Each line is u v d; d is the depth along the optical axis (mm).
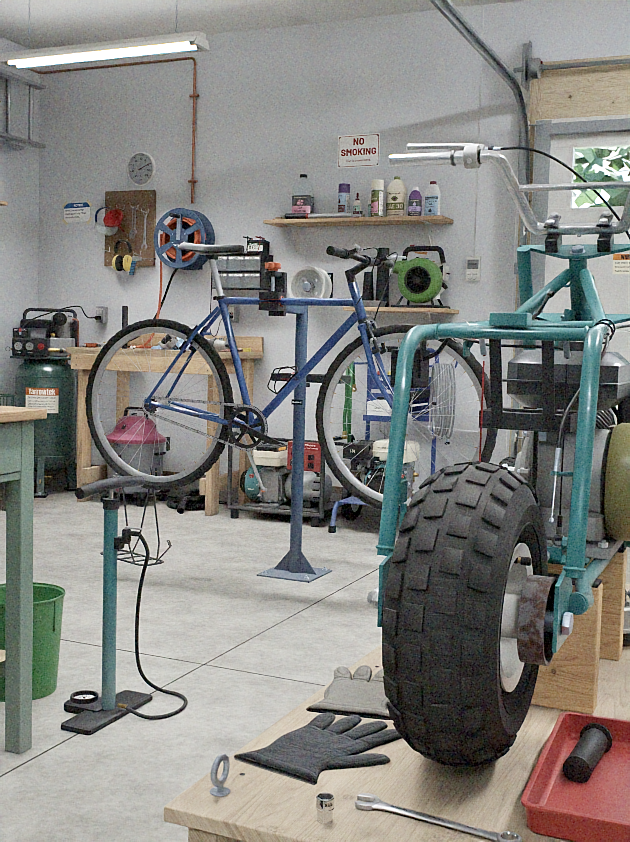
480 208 5402
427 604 1086
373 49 5592
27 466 2327
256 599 3830
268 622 3522
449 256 5485
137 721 2584
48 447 6107
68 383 6161
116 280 6353
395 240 5603
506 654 1271
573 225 1774
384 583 1266
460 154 1733
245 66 5911
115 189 6318
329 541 4980
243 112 5933
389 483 1305
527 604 1173
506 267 5363
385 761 1269
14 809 2088
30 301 6540
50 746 2412
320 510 5337
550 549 1467
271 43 5837
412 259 5344
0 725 2532
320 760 1257
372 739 1329
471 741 1116
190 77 6062
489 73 5342
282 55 5813
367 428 5597
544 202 5210
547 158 5191
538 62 5134
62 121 6451
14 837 1972
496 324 1344
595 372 1226
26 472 2325
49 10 5629
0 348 6309
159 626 3437
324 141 5739
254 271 5787
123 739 2466
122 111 6265
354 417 5760
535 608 1168
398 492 1306
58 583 3990
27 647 2362
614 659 1717
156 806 2119
